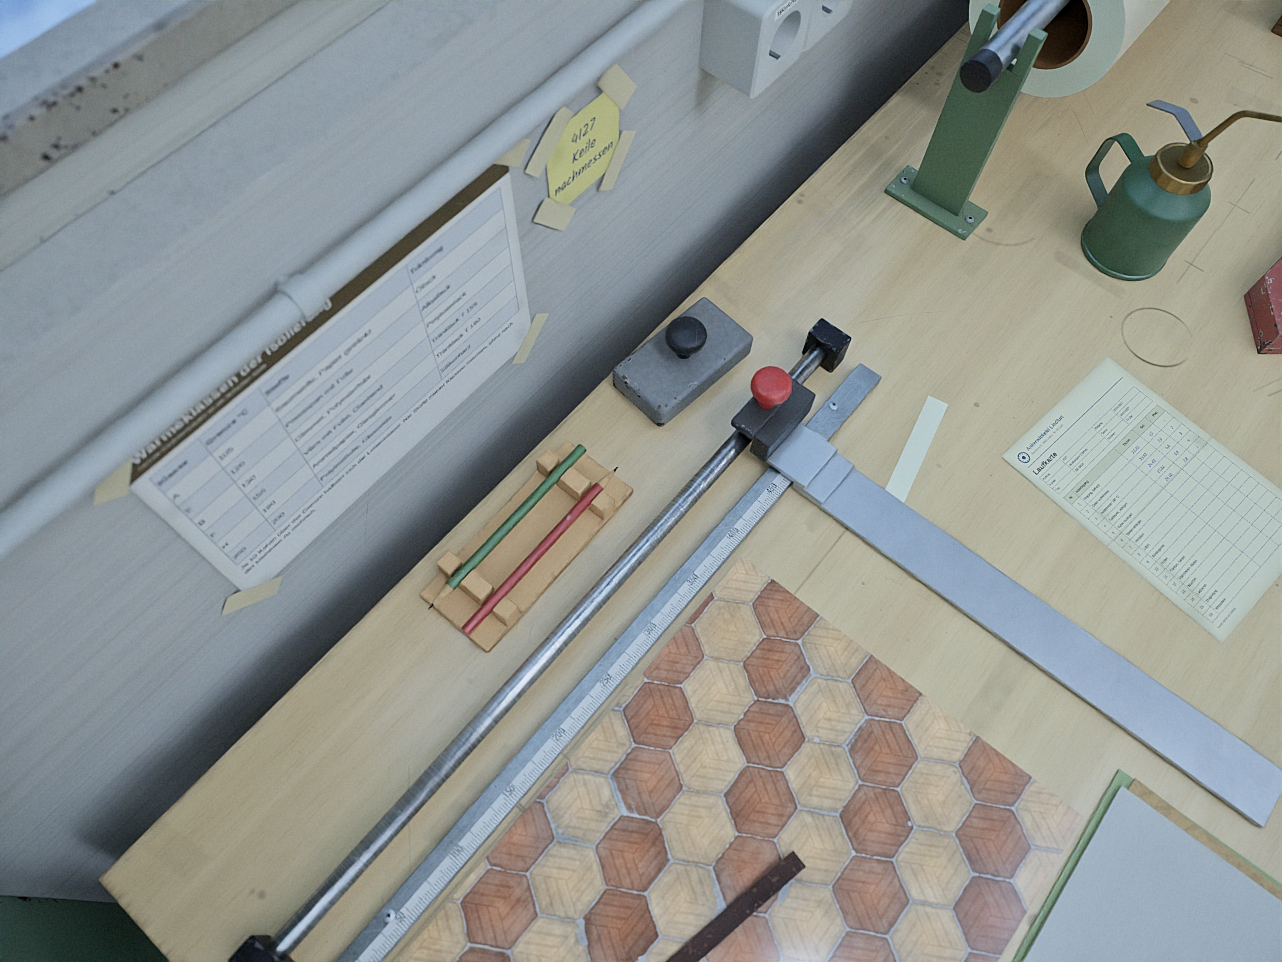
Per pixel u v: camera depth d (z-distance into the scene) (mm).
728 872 625
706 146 820
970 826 641
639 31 587
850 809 645
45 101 387
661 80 691
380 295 578
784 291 837
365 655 686
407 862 626
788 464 741
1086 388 799
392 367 637
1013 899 622
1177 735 667
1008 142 921
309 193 481
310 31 475
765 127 898
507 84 554
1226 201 894
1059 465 766
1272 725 679
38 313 414
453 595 699
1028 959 604
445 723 666
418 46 492
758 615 703
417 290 605
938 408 787
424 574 714
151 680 639
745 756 658
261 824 634
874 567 725
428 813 640
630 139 702
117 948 726
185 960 598
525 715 670
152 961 758
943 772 657
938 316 829
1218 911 619
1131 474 765
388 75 482
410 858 627
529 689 678
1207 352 819
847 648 694
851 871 627
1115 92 954
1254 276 856
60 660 550
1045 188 896
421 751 657
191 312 467
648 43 647
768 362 804
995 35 721
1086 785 658
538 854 628
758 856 630
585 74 570
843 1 733
